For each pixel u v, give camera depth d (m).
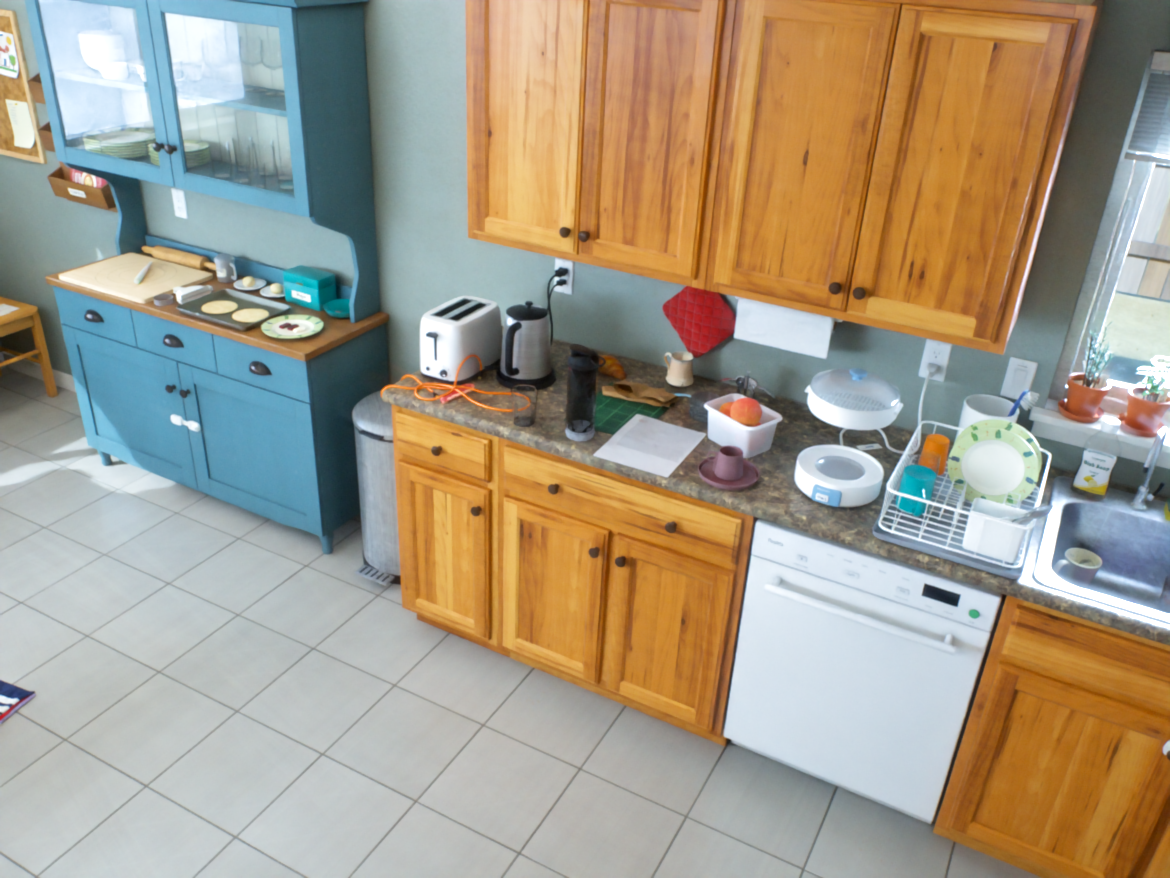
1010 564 2.246
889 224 2.333
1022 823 2.467
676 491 2.549
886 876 2.593
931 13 2.107
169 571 3.591
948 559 2.275
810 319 2.739
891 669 2.481
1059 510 2.492
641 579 2.741
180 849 2.564
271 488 3.682
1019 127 2.121
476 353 2.979
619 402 2.913
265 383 3.447
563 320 3.274
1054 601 2.180
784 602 2.555
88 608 3.388
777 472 2.600
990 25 2.064
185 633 3.299
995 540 2.223
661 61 2.437
